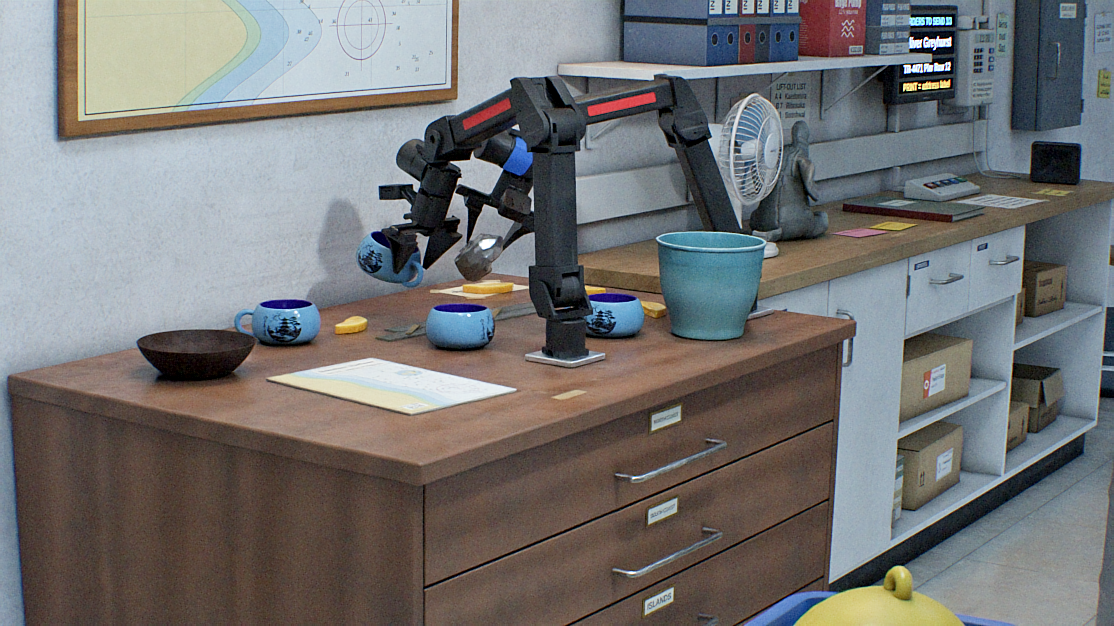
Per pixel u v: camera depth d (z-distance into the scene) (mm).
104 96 2892
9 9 2738
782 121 4742
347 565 2488
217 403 2667
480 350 3057
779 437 3217
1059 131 6443
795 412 3254
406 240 3143
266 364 2925
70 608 2831
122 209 2987
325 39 3294
